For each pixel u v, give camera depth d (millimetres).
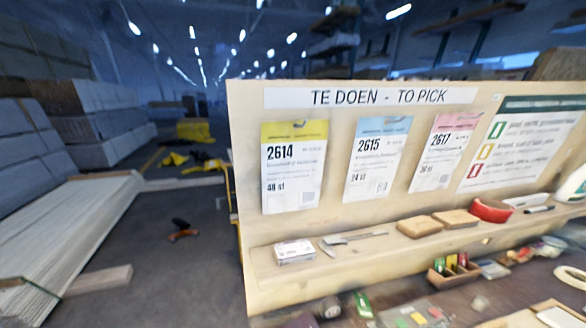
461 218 608
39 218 2348
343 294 766
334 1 7307
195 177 4455
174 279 1936
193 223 2805
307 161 429
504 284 796
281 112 391
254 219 498
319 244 542
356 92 409
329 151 460
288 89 374
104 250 2325
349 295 761
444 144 507
